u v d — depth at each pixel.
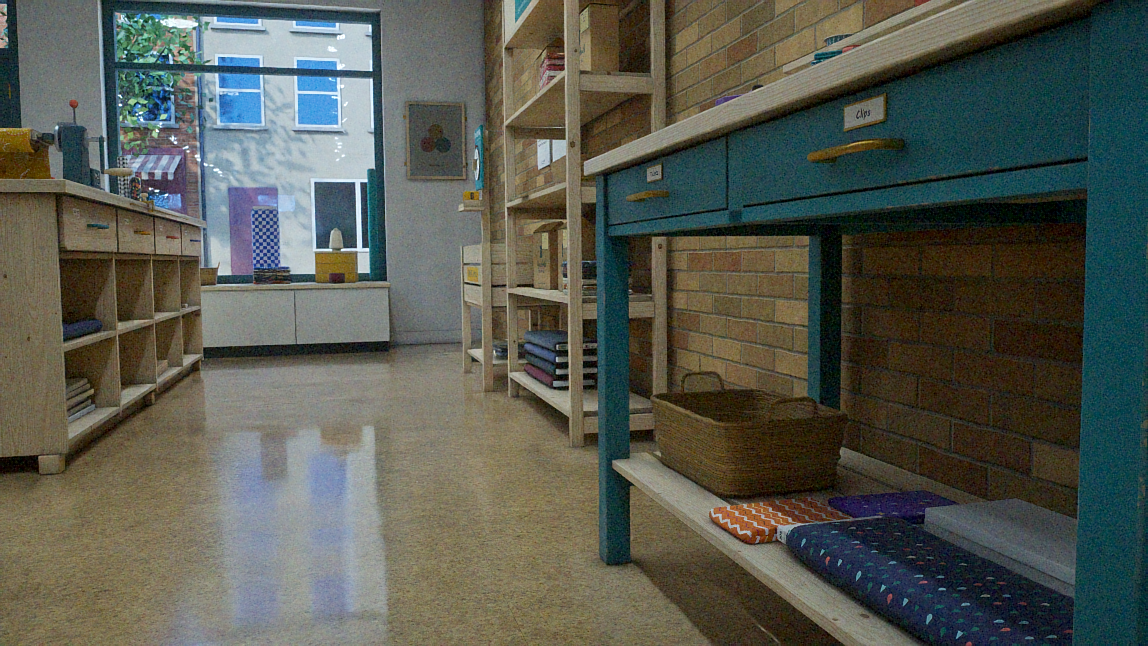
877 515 1.352
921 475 1.746
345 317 6.176
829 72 0.906
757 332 2.432
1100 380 0.611
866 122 0.888
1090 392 0.620
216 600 1.662
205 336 5.943
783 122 1.060
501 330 6.457
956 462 1.643
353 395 4.232
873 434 1.904
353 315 6.189
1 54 5.993
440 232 6.841
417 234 6.796
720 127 1.178
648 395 3.333
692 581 1.737
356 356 5.994
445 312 6.892
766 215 1.115
